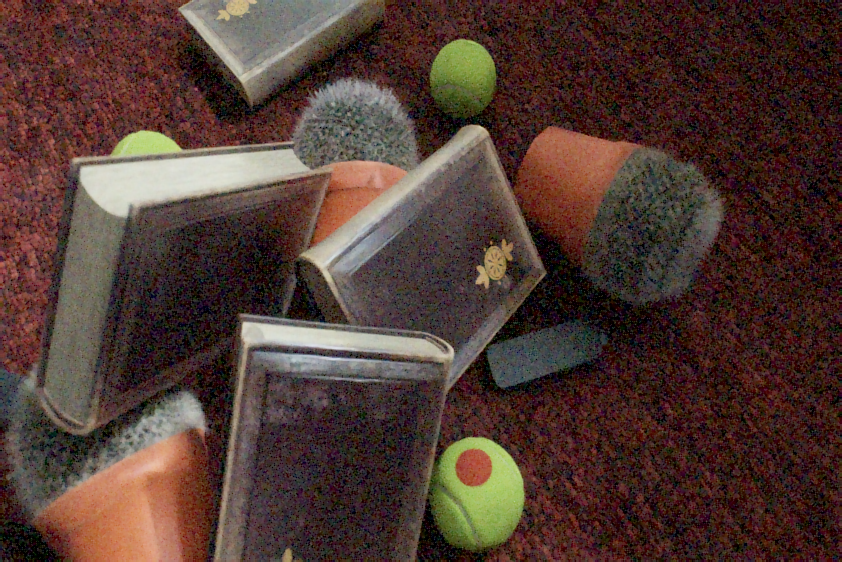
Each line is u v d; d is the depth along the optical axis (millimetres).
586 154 435
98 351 266
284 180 342
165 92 569
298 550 304
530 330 473
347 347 293
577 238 430
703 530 409
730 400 453
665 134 573
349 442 303
